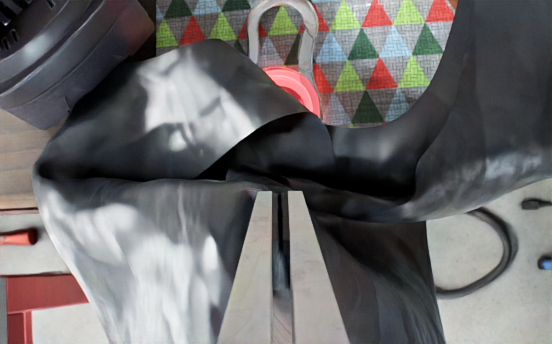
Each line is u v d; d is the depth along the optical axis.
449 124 0.307
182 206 0.248
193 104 0.317
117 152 0.343
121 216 0.278
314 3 0.342
